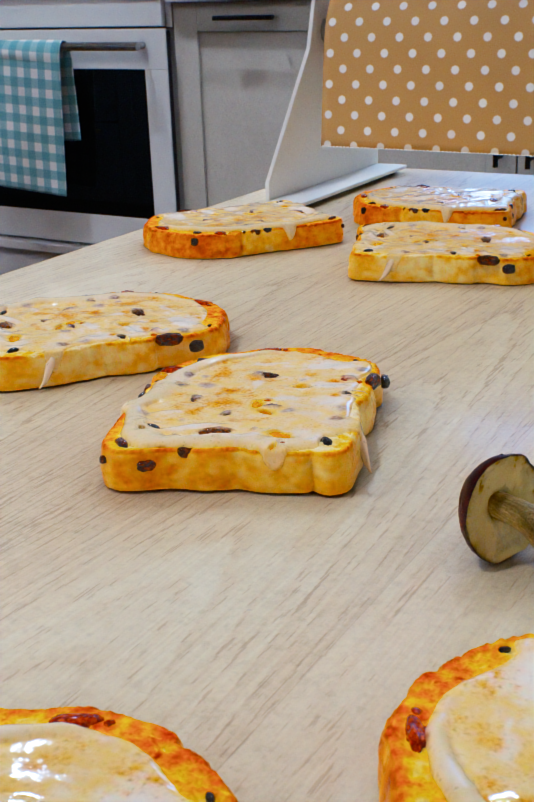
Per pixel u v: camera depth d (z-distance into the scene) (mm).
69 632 327
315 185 981
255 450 407
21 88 3034
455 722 254
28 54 2983
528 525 338
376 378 475
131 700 295
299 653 313
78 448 458
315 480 406
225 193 2946
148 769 243
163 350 546
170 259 767
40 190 3119
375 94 892
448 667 277
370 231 739
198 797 236
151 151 2972
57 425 482
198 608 337
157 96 2908
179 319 568
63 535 385
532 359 544
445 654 310
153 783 238
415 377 525
